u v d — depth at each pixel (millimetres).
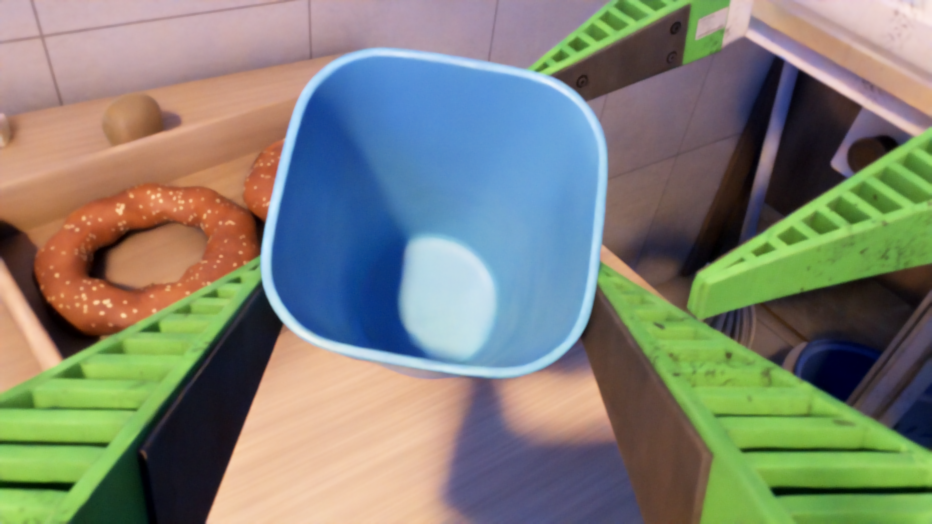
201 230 517
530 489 398
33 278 445
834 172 1395
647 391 104
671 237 1555
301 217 150
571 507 393
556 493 398
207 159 567
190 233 514
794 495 72
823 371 1245
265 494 378
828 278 185
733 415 94
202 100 666
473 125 166
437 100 158
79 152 584
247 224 489
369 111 161
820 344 1211
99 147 593
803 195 1468
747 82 1335
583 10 963
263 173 533
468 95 155
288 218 141
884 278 1371
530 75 145
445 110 162
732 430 85
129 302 424
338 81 146
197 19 670
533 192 180
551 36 959
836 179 1396
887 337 1400
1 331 438
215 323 113
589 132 145
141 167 530
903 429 1127
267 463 392
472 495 392
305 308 149
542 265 177
